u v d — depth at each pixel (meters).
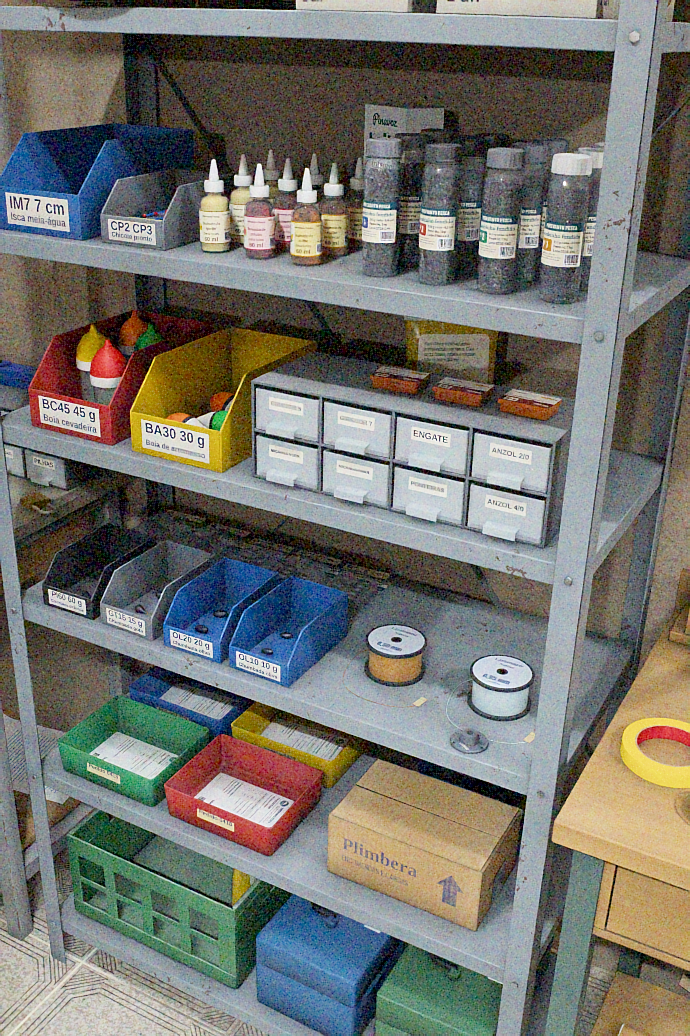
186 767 1.787
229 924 1.798
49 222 1.426
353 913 1.601
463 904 1.544
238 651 1.544
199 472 1.439
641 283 1.258
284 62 1.601
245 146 1.684
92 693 2.355
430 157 1.165
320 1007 1.761
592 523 1.179
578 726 1.453
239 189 1.383
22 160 1.480
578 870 1.202
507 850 1.605
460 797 1.649
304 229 1.274
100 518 2.047
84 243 1.394
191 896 1.820
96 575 1.782
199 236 1.418
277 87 1.621
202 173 1.481
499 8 1.059
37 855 2.078
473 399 1.295
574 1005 1.279
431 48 1.487
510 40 1.039
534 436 1.214
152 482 2.001
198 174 1.484
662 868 1.116
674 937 1.177
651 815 1.172
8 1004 1.955
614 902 1.200
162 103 1.729
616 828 1.152
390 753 1.927
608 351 1.100
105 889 1.939
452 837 1.568
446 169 1.325
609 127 1.020
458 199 1.245
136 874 1.874
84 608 1.673
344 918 1.823
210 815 1.708
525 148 1.181
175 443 1.459
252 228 1.306
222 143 1.702
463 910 1.548
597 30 0.997
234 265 1.292
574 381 1.563
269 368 1.484
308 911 1.836
